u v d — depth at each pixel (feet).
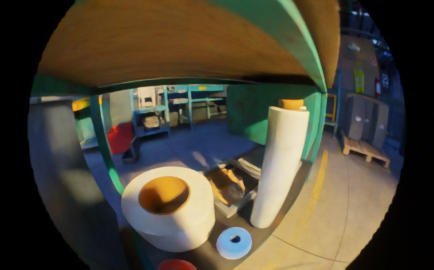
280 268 0.712
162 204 1.595
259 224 1.139
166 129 6.282
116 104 6.057
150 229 0.726
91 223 0.481
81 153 0.943
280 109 0.814
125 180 2.863
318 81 0.821
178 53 0.733
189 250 0.909
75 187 0.530
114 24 0.197
